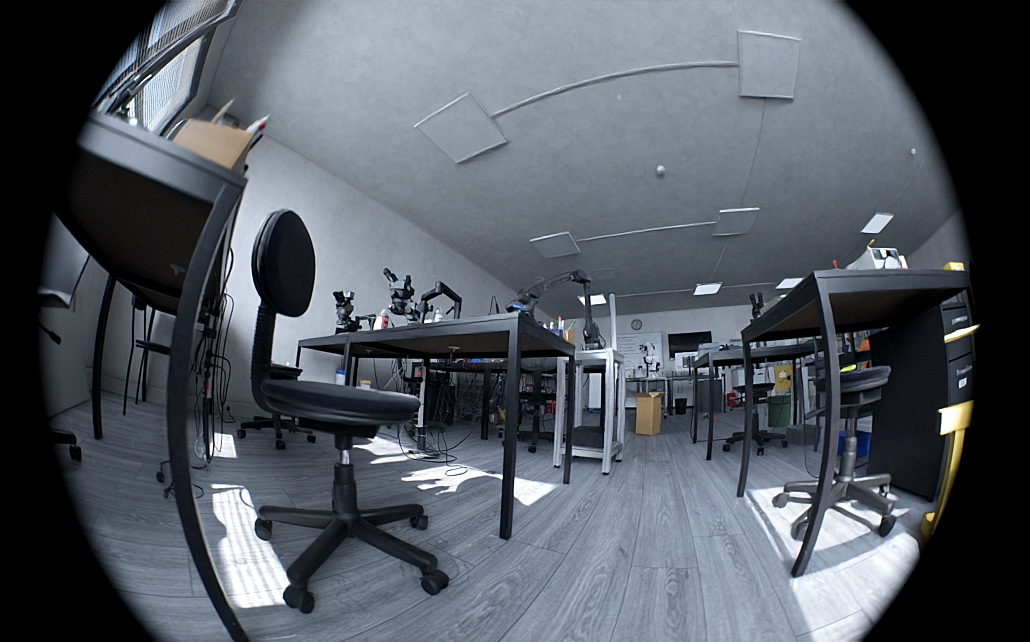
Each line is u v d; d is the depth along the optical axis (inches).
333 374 90.18
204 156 5.76
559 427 61.28
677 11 22.75
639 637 8.80
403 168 92.36
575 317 301.64
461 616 12.76
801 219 76.38
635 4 25.25
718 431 85.78
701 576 13.67
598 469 56.93
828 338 11.37
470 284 174.92
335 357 91.72
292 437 53.08
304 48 31.21
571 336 52.99
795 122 34.64
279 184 67.33
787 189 64.59
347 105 57.57
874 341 14.15
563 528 29.43
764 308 29.53
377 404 16.82
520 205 117.67
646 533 25.13
